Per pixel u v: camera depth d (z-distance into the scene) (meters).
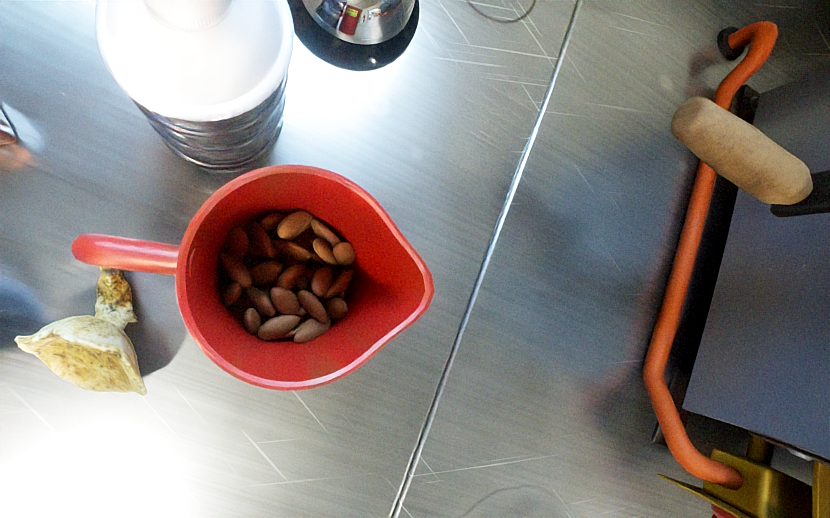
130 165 0.242
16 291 0.223
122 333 0.212
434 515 0.280
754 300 0.284
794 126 0.307
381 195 0.281
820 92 0.303
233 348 0.181
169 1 0.126
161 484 0.238
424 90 0.293
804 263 0.265
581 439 0.314
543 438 0.305
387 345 0.277
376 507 0.270
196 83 0.154
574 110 0.326
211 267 0.209
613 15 0.342
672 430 0.283
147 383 0.239
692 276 0.350
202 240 0.173
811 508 0.272
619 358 0.326
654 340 0.326
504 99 0.310
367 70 0.283
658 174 0.345
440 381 0.287
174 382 0.243
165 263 0.159
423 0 0.296
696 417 0.346
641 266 0.336
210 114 0.165
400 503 0.275
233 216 0.200
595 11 0.337
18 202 0.225
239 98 0.167
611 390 0.323
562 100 0.323
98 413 0.231
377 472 0.272
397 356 0.279
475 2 0.307
